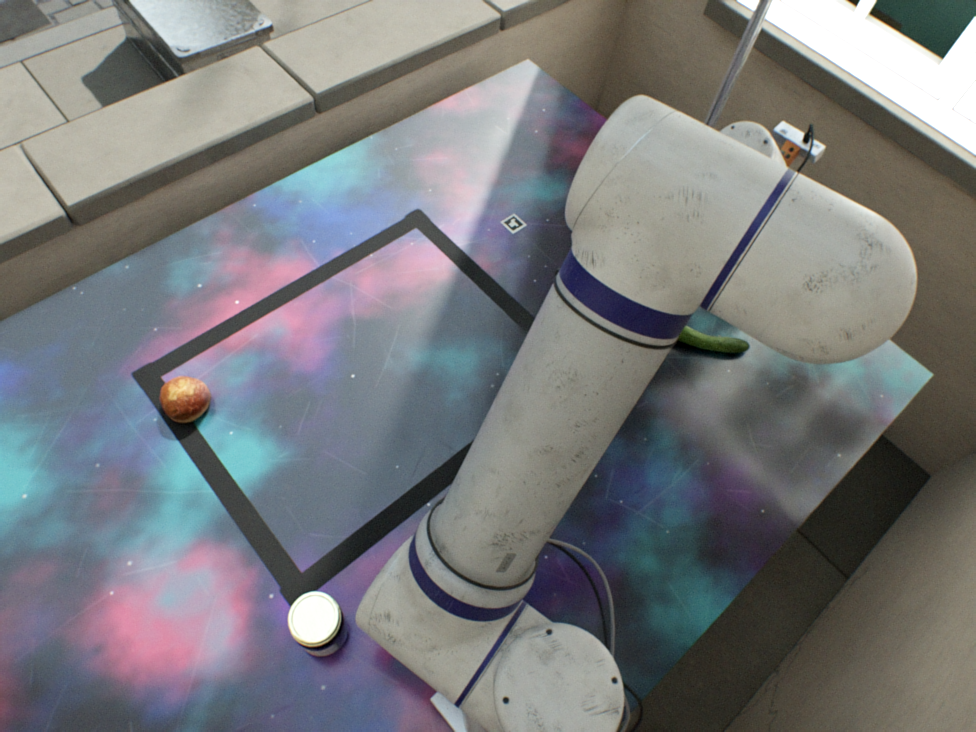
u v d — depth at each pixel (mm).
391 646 850
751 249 515
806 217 507
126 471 1178
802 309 513
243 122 1504
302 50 1650
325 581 1114
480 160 1646
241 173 1612
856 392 1397
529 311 1429
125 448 1199
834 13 1746
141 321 1334
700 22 2029
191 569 1105
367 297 1411
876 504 2220
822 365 1425
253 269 1422
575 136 1721
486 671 805
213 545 1128
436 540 791
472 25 1762
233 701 1013
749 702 1864
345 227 1502
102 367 1276
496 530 727
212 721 997
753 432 1328
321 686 1034
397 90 1772
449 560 774
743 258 520
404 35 1714
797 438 1329
